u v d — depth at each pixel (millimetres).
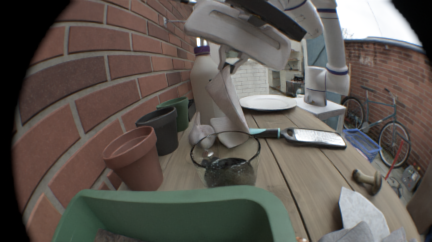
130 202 90
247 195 88
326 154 225
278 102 514
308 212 141
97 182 161
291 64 4286
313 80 787
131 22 195
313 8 155
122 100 241
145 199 91
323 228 118
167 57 491
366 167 173
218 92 240
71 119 106
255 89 2494
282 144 271
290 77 3922
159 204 90
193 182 211
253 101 542
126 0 125
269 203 80
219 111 312
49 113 59
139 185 176
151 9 266
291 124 346
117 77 212
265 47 202
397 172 903
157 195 94
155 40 357
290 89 3929
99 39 118
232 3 108
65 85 79
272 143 279
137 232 108
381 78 1046
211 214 93
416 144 579
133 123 289
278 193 175
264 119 390
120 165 141
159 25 361
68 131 102
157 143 265
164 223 99
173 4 436
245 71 2302
